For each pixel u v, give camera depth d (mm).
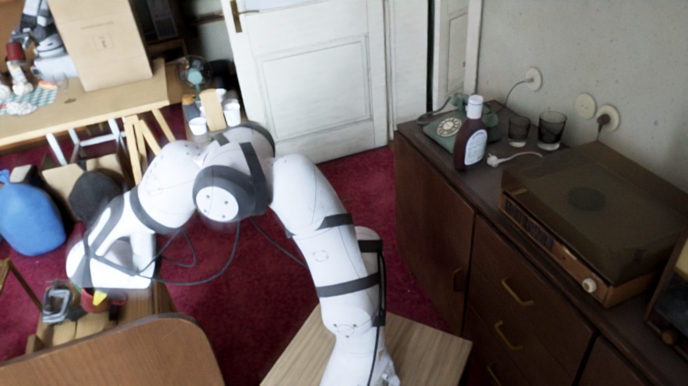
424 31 2879
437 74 3031
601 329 963
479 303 1456
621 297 975
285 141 2900
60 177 2617
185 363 1033
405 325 1230
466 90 2055
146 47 2603
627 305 993
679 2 1064
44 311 1439
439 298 1777
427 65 3248
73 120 2169
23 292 2329
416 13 2796
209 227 2630
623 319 965
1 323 2168
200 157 795
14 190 2379
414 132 1693
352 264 840
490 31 1792
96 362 961
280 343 1948
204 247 2493
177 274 2342
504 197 1244
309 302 2116
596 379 998
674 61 1117
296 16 2508
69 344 934
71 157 3476
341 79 2806
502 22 1708
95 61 2399
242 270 2324
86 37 2325
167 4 3436
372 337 974
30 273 2444
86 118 2173
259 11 2430
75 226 2753
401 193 1865
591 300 1013
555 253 1098
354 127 3016
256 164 758
